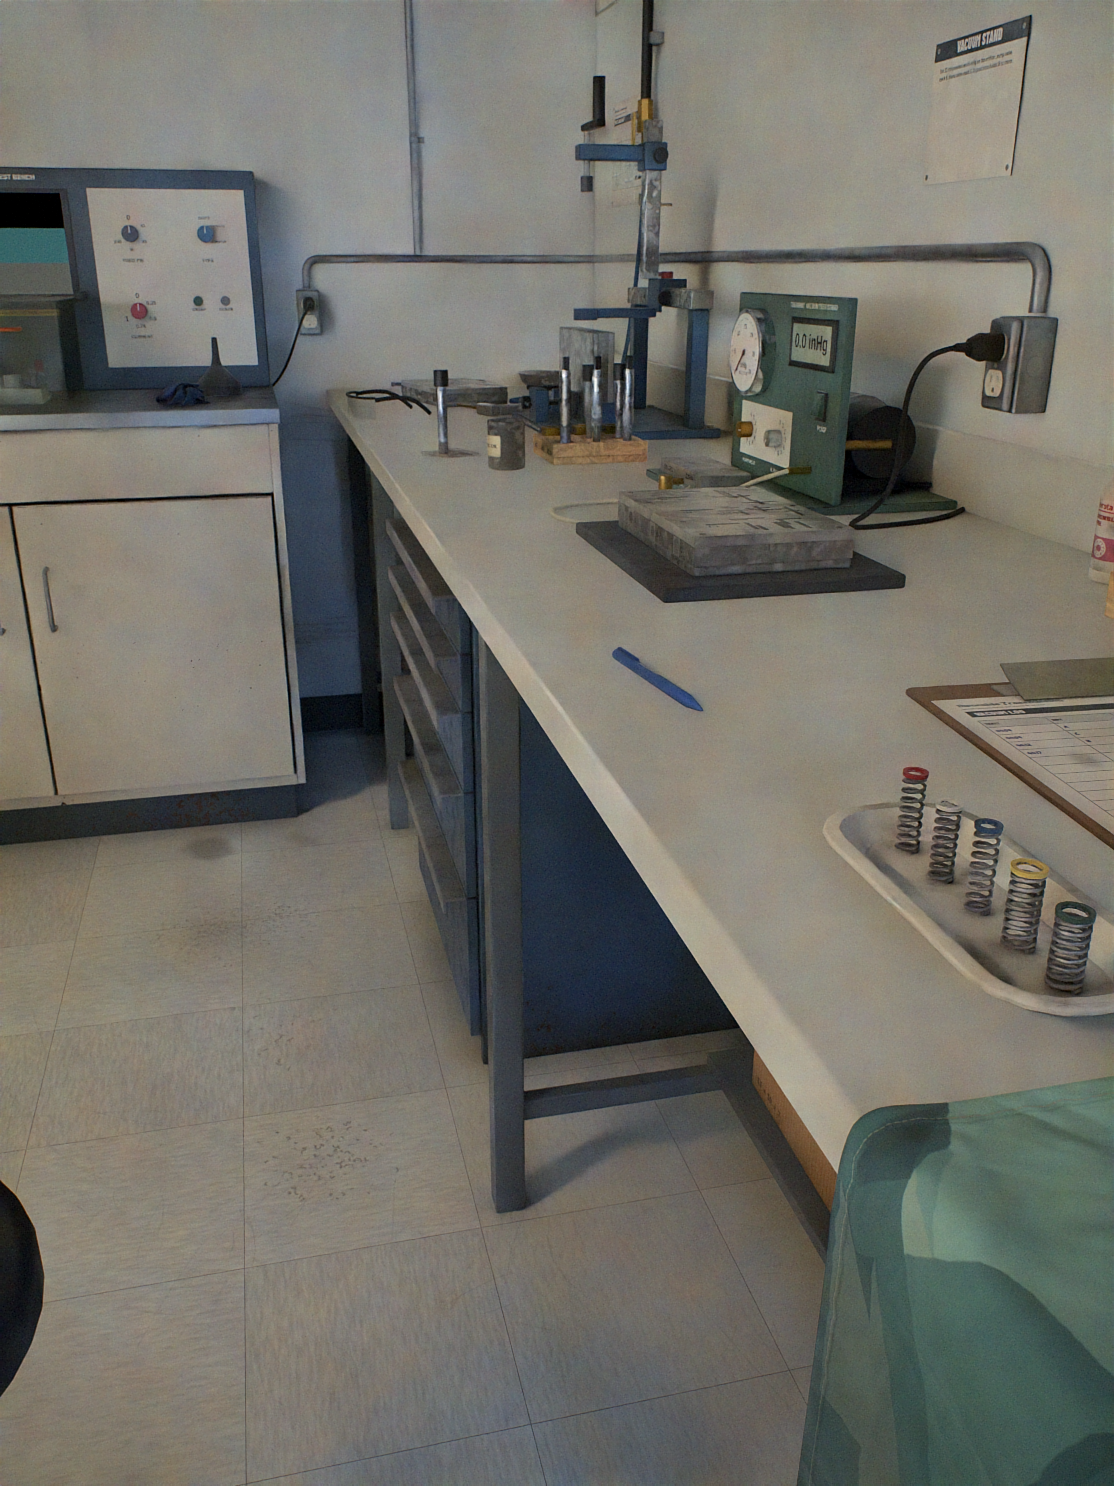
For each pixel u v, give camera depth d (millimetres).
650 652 969
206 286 2775
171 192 2692
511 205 2998
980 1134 429
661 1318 1485
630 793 710
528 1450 1319
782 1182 1439
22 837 2701
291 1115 1840
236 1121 1827
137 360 2796
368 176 2902
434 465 1878
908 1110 439
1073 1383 333
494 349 3110
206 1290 1526
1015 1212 391
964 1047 479
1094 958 534
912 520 1440
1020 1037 486
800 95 1908
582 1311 1495
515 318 3095
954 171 1515
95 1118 1834
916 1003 508
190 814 2772
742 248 2177
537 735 1772
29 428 2357
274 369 3006
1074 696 853
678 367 2518
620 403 1932
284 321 2973
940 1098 450
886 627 1036
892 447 1541
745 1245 1595
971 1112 441
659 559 1213
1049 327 1349
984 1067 467
